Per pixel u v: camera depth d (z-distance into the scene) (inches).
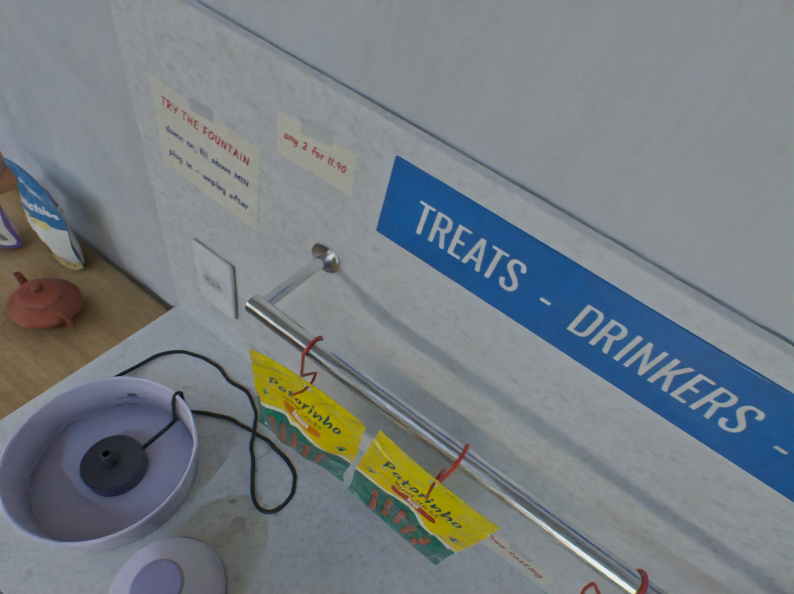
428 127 12.84
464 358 16.58
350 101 12.76
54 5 19.42
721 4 8.12
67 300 28.78
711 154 9.50
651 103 9.56
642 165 10.35
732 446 12.26
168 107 17.64
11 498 19.47
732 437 12.10
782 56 8.08
